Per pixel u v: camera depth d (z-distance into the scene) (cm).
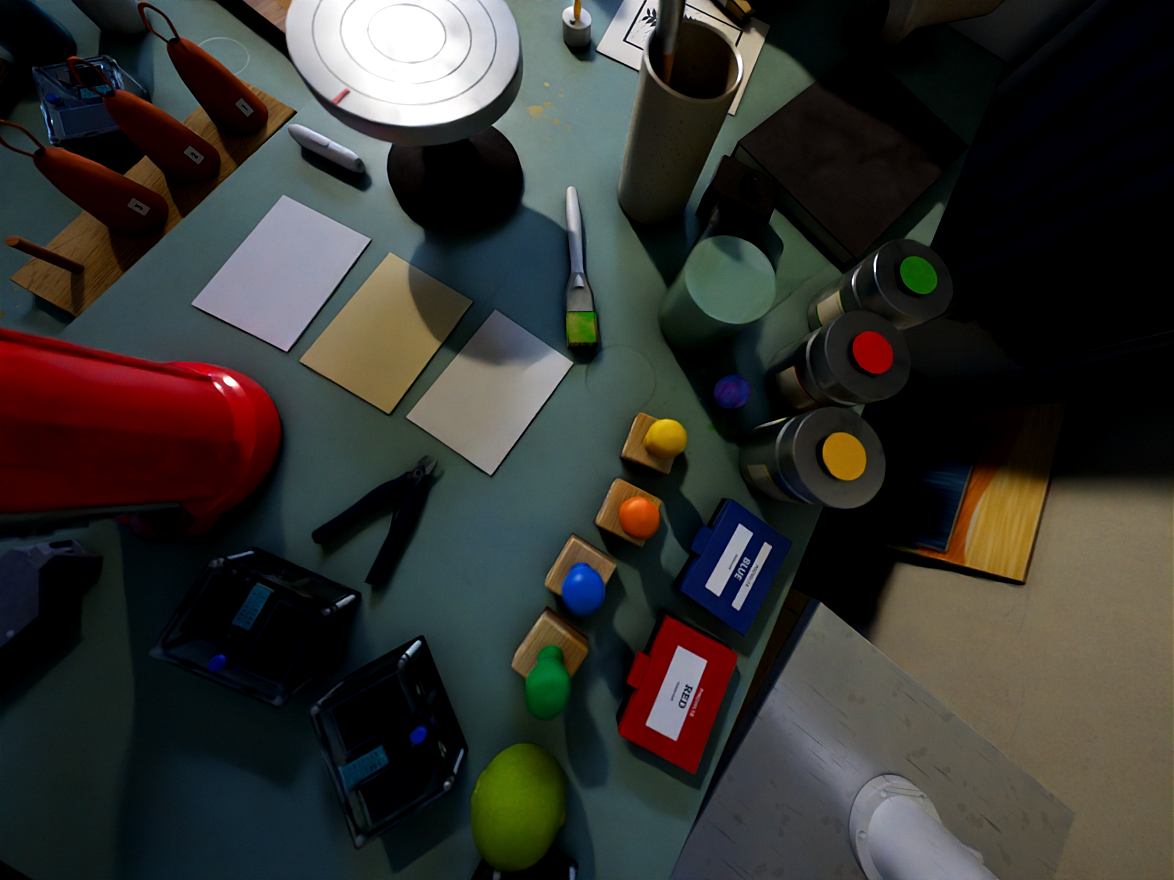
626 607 27.0
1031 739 52.5
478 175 30.1
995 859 36.1
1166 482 54.3
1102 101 41.2
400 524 25.3
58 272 29.2
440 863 22.8
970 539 71.4
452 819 23.3
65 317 30.1
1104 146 45.3
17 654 21.8
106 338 26.1
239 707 23.0
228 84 30.7
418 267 30.0
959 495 76.0
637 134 26.1
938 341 86.0
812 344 26.4
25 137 32.4
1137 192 46.0
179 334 26.7
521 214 32.1
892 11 38.0
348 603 23.9
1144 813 42.0
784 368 29.1
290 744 23.0
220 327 27.2
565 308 29.7
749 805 34.3
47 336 29.7
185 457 20.7
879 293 26.1
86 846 20.9
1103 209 49.0
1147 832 41.2
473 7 22.8
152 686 22.7
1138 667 47.7
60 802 21.1
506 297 30.5
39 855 20.6
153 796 21.7
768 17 40.6
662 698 24.3
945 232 61.7
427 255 30.3
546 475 28.1
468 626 25.5
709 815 33.8
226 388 24.1
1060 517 63.1
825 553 106.9
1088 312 60.2
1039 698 54.0
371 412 27.4
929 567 78.3
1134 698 46.7
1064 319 63.1
